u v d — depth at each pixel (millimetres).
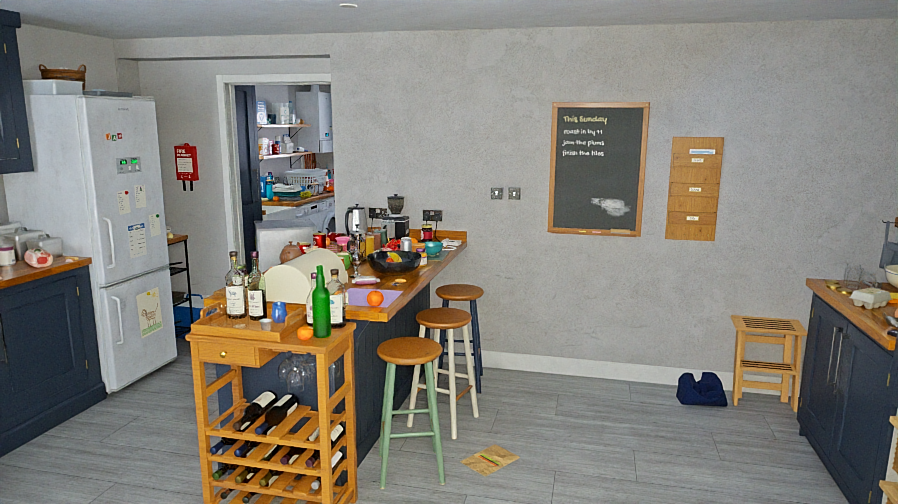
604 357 4229
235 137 4868
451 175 4224
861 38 3524
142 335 4082
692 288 4007
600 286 4140
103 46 4526
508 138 4087
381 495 2900
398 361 2846
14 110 3501
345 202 4439
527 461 3199
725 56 3700
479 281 4326
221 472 2652
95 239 3692
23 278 3271
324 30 4100
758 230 3848
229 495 2892
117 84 4673
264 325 2521
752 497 2904
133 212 3945
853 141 3634
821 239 3776
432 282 4408
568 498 2886
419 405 3820
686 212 3865
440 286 4098
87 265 3714
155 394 3949
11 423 3275
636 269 4064
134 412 3704
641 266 4053
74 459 3189
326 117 7592
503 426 3564
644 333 4135
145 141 4016
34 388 3400
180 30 4145
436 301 4429
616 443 3384
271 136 6921
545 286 4226
